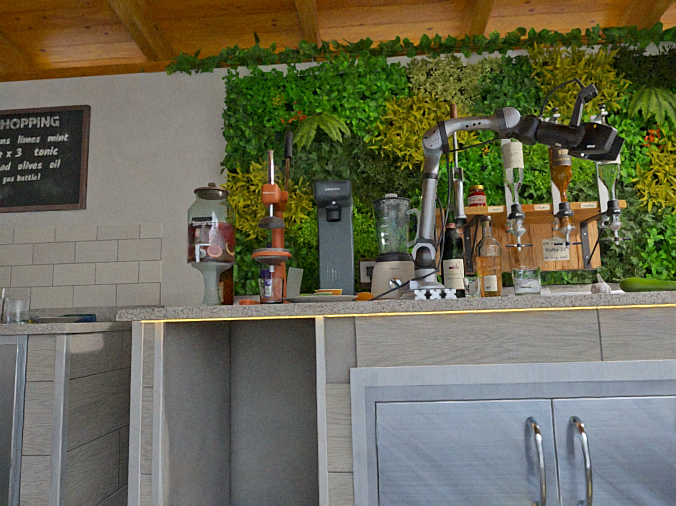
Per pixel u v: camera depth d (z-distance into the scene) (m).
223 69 2.233
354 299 1.416
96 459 1.567
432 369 1.174
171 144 2.198
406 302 1.174
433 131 1.433
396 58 2.186
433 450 1.150
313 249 2.055
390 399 1.173
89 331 1.522
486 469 1.137
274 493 1.753
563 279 1.998
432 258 1.374
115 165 2.202
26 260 2.157
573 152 1.315
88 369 1.543
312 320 1.830
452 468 1.142
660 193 2.003
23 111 2.241
